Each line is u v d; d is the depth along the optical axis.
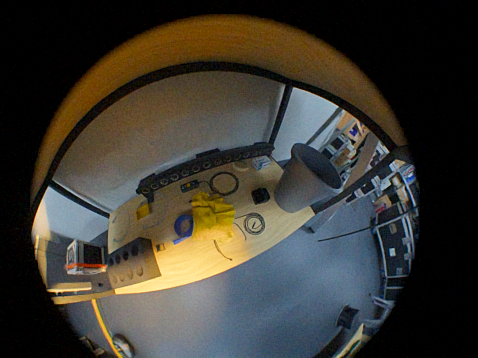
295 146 0.285
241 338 0.324
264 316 0.399
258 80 0.223
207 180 0.579
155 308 0.400
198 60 0.090
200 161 0.486
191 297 0.469
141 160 0.398
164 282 0.348
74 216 0.243
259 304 0.444
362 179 0.156
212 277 0.532
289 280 0.498
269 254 0.584
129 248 0.324
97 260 0.326
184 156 0.528
